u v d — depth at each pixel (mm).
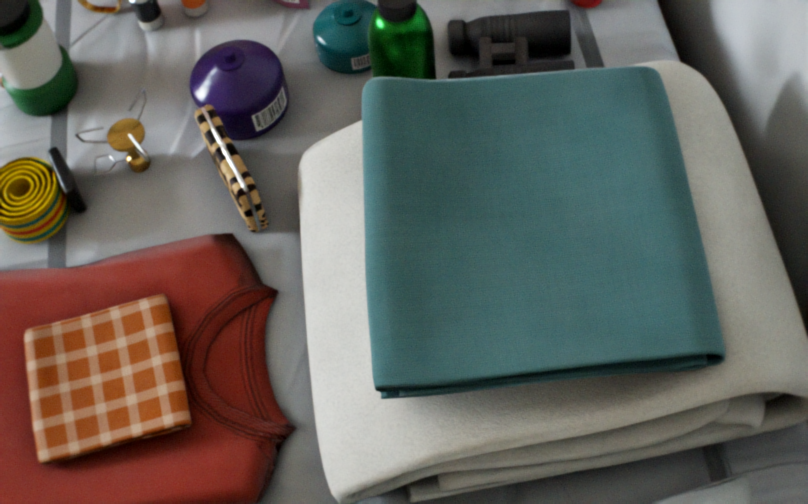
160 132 1238
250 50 1190
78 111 1261
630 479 1001
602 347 864
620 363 870
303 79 1260
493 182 962
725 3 1246
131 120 1171
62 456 1012
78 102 1268
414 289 904
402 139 970
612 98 984
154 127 1243
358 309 987
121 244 1166
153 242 1165
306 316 1061
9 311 1106
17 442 1039
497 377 861
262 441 1032
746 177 1037
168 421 1021
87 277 1119
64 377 1054
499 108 996
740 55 1230
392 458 914
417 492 981
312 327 1038
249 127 1201
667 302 877
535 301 899
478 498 1004
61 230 1181
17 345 1092
